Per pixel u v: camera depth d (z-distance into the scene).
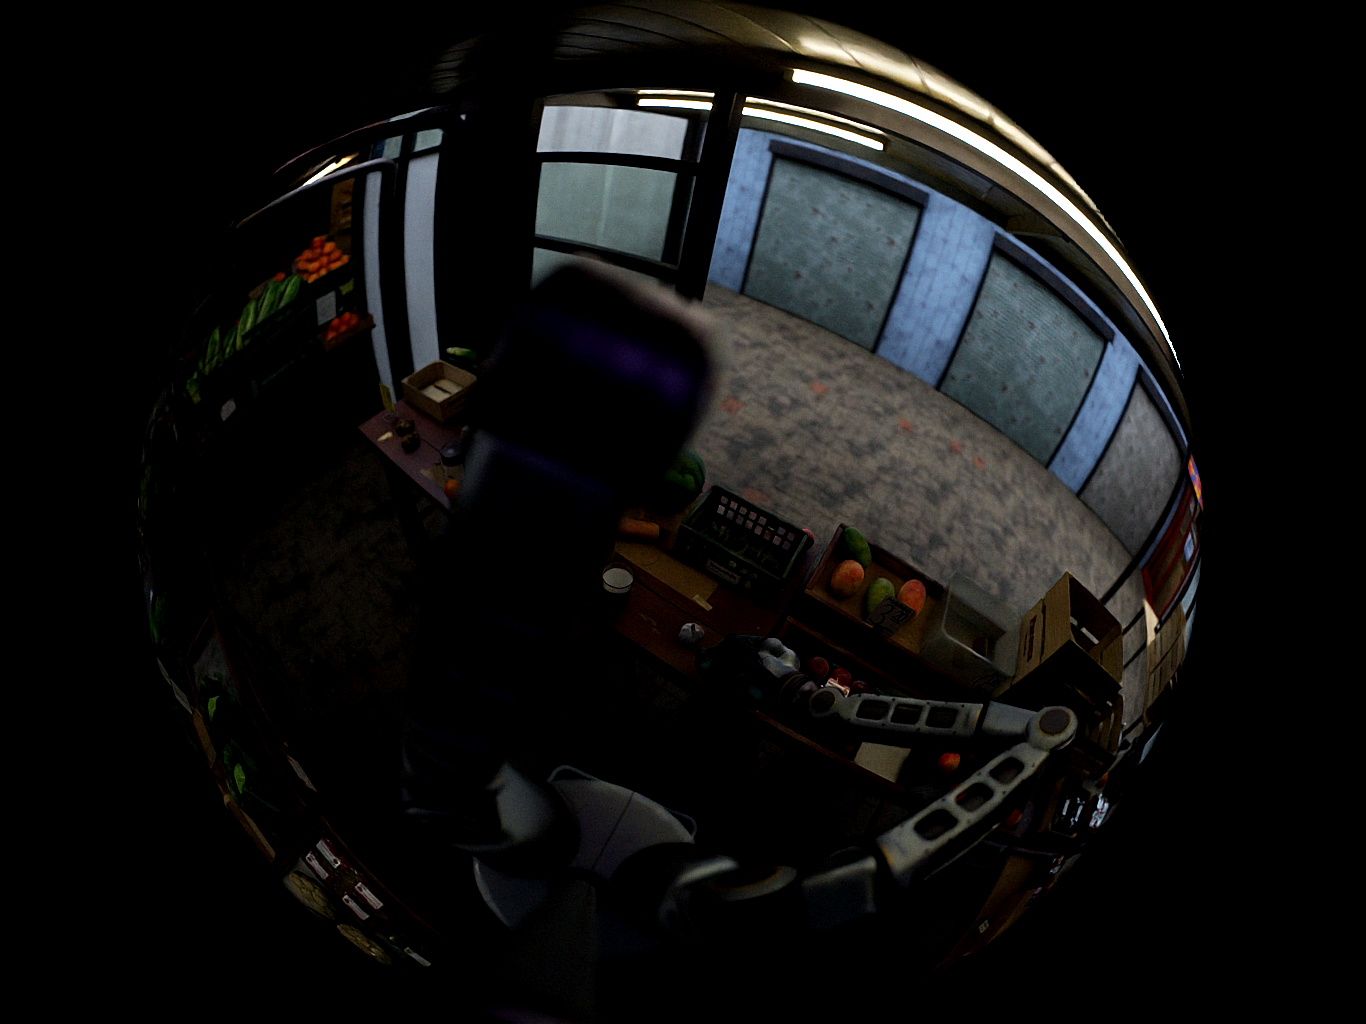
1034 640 0.921
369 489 2.451
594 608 1.186
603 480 0.226
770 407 3.563
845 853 0.400
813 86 0.590
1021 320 3.356
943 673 1.028
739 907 0.330
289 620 1.770
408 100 0.621
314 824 0.589
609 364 0.195
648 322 0.199
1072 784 0.799
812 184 3.829
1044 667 0.824
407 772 0.316
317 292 1.893
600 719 1.850
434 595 0.254
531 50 0.440
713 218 1.040
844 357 4.515
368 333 2.360
